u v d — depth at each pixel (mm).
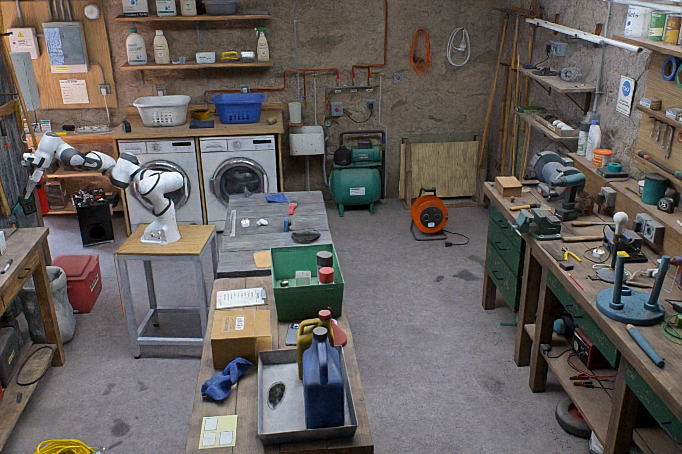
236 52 5650
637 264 3059
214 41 5599
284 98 5855
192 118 5603
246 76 5743
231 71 5718
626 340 2483
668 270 3000
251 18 5560
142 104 5241
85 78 5590
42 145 3428
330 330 2348
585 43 4187
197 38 5586
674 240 3024
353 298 4556
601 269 2971
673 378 2268
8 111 4343
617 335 2521
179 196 5435
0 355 3372
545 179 3847
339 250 5268
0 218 4190
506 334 4118
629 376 2518
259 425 2127
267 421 2202
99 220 5386
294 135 5692
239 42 5628
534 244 3311
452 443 3233
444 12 5698
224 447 2096
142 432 3336
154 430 3348
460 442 3239
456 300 4513
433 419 3396
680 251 2983
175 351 3992
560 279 3017
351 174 5795
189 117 5654
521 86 5299
